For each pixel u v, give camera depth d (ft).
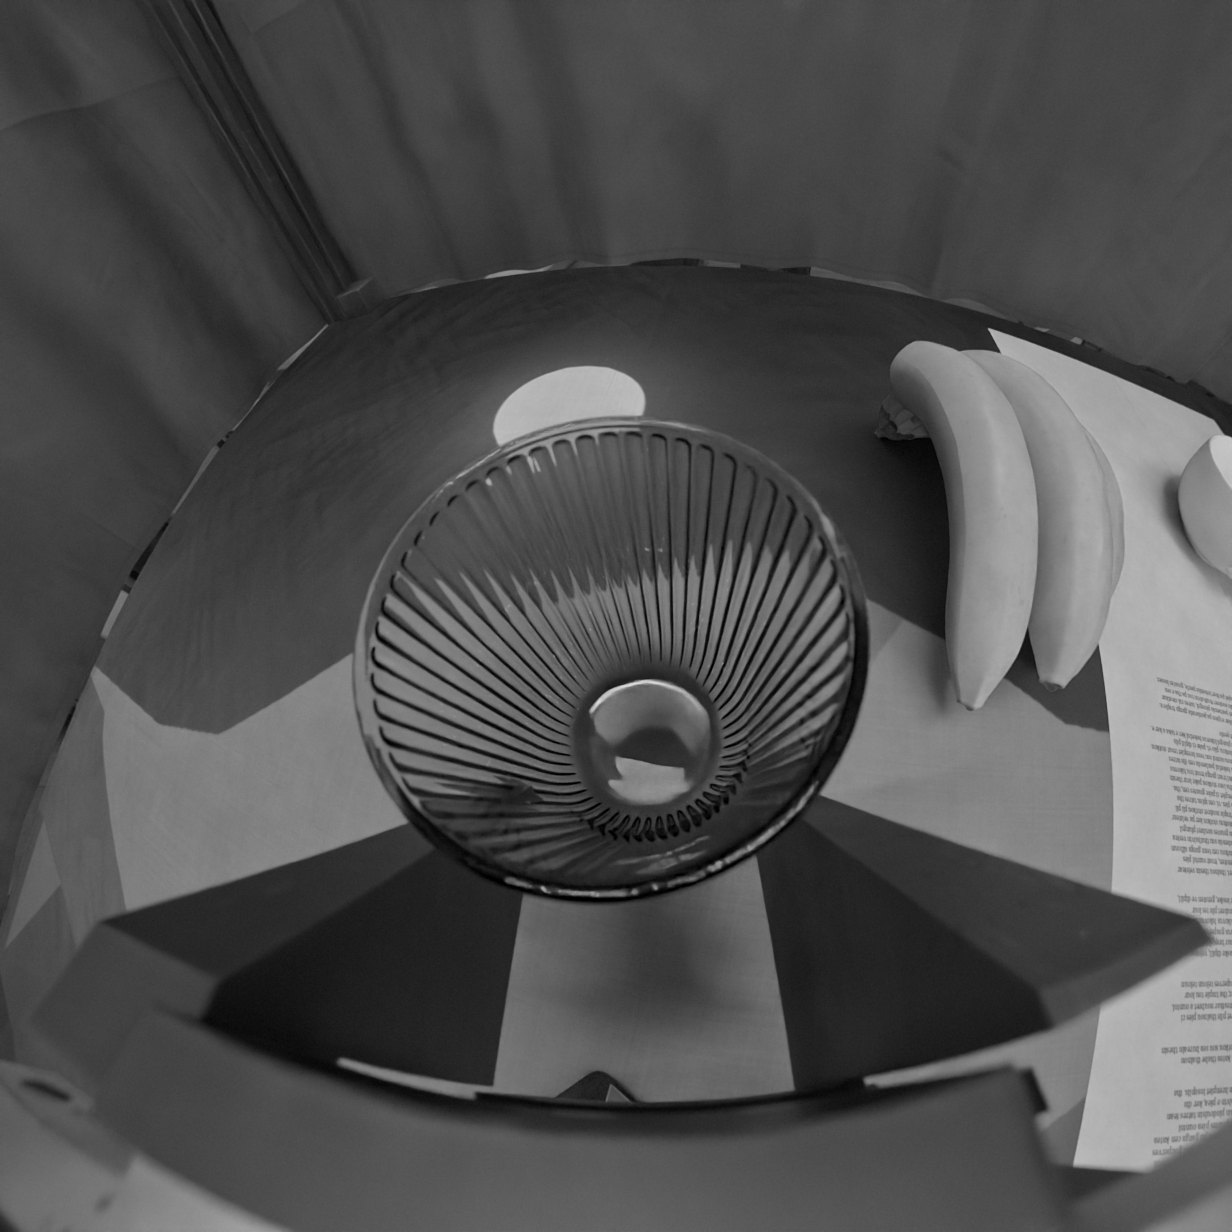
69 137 0.360
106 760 0.627
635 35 0.594
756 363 0.884
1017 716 0.500
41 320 0.485
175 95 0.508
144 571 0.894
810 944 0.187
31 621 0.609
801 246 1.067
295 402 1.118
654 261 4.148
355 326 1.321
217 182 0.745
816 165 0.828
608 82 0.698
